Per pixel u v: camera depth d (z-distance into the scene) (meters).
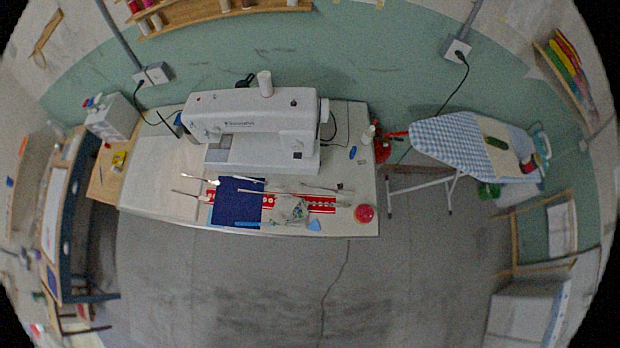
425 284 1.106
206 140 0.526
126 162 0.709
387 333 0.982
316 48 0.572
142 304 1.012
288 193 0.634
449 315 0.972
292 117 0.426
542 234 0.741
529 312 0.416
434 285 1.095
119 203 0.612
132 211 0.603
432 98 0.714
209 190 0.639
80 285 0.826
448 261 1.156
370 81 0.689
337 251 1.238
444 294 1.054
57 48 0.246
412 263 1.178
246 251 1.240
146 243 1.224
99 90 0.622
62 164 0.698
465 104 0.695
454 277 1.098
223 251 1.235
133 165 0.677
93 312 0.823
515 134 0.604
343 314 1.066
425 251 1.204
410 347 0.906
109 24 0.317
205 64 0.623
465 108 0.719
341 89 0.748
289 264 1.209
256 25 0.488
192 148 0.701
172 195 0.628
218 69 0.653
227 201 0.623
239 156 0.604
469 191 1.367
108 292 0.991
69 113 0.711
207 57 0.593
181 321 1.001
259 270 1.191
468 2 0.277
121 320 0.899
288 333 1.016
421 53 0.519
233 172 0.664
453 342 0.850
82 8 0.189
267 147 0.614
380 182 1.418
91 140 0.898
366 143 0.680
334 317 1.060
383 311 1.056
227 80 0.712
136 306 0.994
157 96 0.760
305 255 1.232
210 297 1.101
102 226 1.244
